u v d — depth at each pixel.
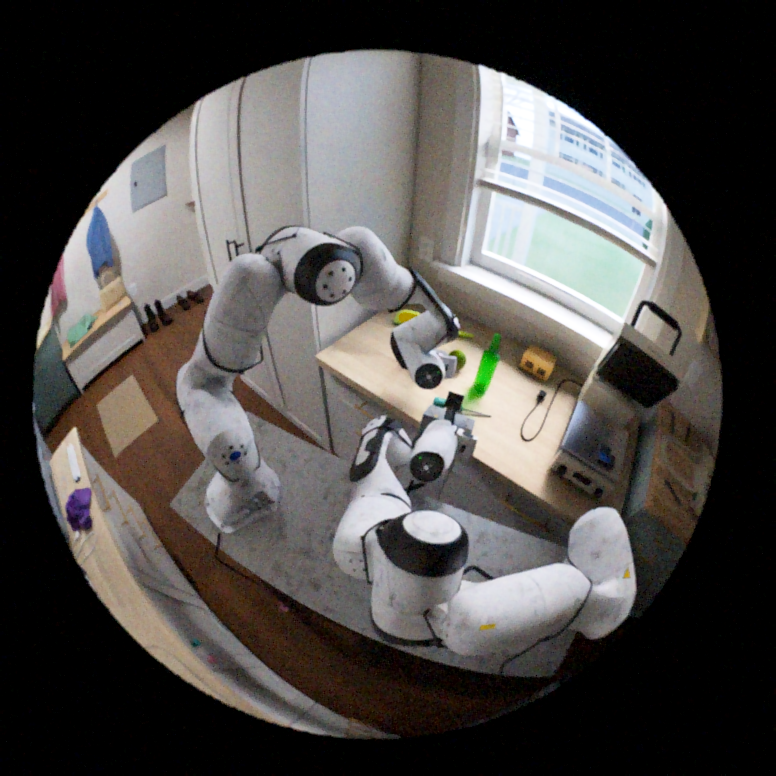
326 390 1.366
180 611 0.795
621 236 0.763
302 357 1.374
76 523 0.622
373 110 0.754
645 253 0.705
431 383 0.799
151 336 2.509
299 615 1.207
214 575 1.286
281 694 0.726
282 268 0.482
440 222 1.202
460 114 0.800
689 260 0.517
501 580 0.335
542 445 0.959
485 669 0.509
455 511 0.805
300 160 0.718
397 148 0.951
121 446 1.715
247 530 0.746
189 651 0.503
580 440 0.850
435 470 0.653
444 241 1.233
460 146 0.906
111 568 0.585
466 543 0.341
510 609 0.284
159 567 0.972
